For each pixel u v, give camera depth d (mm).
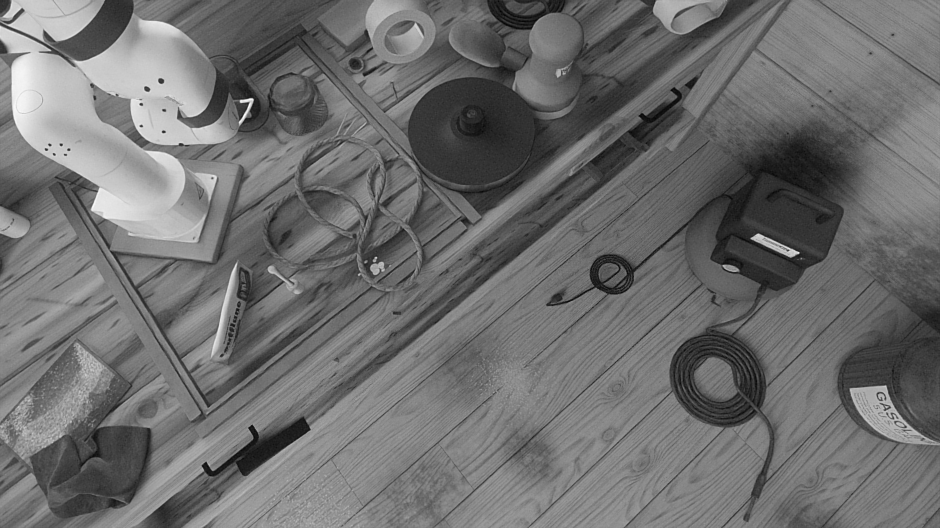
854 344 1578
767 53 1425
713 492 1465
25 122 544
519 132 808
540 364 1606
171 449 711
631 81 869
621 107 854
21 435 724
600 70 880
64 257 816
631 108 852
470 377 1604
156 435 718
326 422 1369
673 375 1565
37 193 856
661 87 863
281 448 1334
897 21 1125
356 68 897
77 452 705
